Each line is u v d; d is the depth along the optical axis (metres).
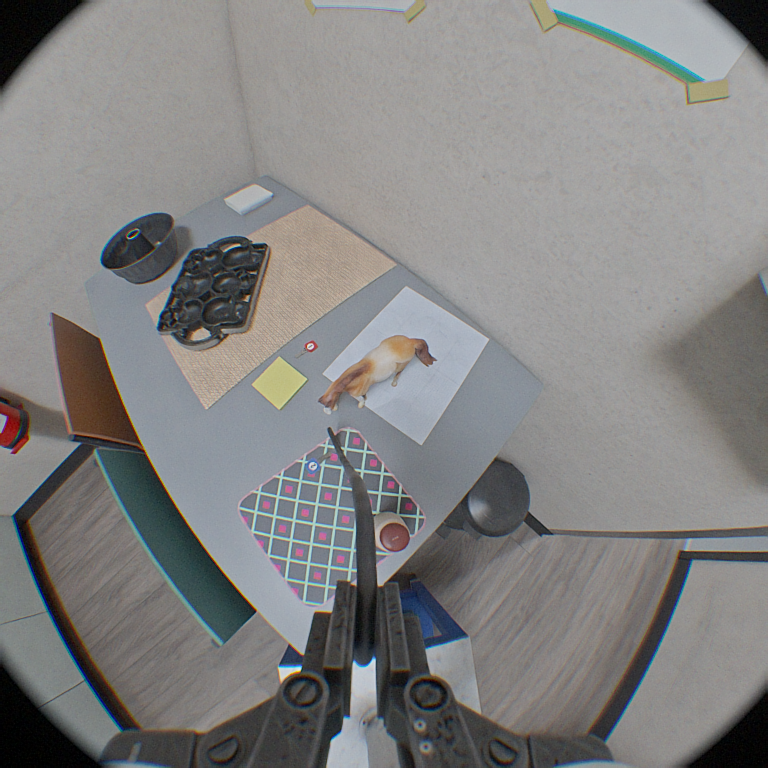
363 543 0.094
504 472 0.856
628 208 0.264
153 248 0.562
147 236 0.592
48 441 0.734
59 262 0.498
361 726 0.339
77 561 0.751
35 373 0.583
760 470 0.264
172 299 0.535
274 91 0.508
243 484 0.430
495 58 0.235
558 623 0.941
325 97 0.445
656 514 0.519
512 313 0.537
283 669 0.385
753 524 0.301
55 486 0.845
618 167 0.240
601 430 0.533
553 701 0.761
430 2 0.212
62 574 0.701
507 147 0.323
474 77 0.271
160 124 0.488
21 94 0.199
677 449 0.395
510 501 0.809
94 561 0.777
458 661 0.429
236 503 0.414
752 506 0.294
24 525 0.727
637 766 0.408
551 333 0.495
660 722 0.495
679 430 0.375
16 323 0.461
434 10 0.219
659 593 1.001
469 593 0.992
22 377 0.544
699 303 0.256
